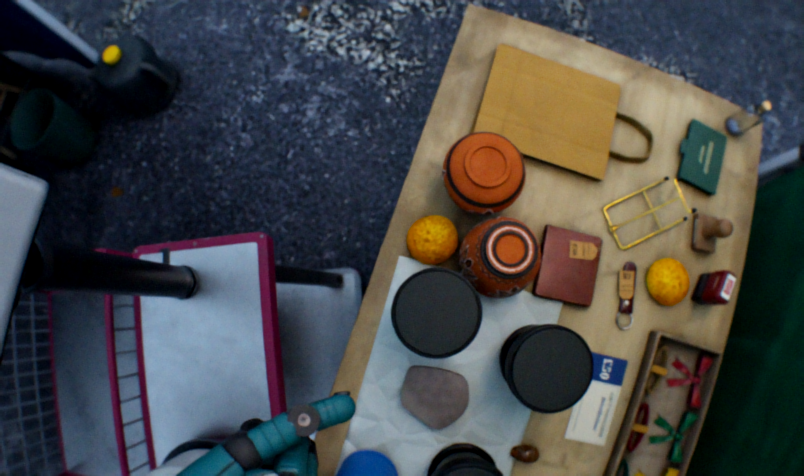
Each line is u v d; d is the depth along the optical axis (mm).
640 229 659
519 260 543
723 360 781
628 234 660
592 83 678
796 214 685
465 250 598
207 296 586
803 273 624
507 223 551
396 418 649
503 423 637
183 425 566
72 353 945
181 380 574
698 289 625
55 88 1573
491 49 713
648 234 657
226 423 563
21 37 1401
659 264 628
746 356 713
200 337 580
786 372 593
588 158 664
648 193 665
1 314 209
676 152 670
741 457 622
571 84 680
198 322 583
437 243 642
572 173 678
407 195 690
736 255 642
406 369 657
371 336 667
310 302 1291
